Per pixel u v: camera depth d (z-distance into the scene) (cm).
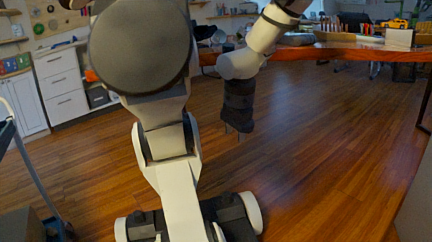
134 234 79.2
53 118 215.6
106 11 20.7
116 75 22.1
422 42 94.3
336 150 148.4
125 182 140.6
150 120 56.9
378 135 156.9
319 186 119.7
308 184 122.8
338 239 85.5
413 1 427.2
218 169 145.9
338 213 99.4
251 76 61.0
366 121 180.2
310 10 525.8
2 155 48.9
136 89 22.8
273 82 305.4
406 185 103.2
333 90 259.1
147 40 22.2
